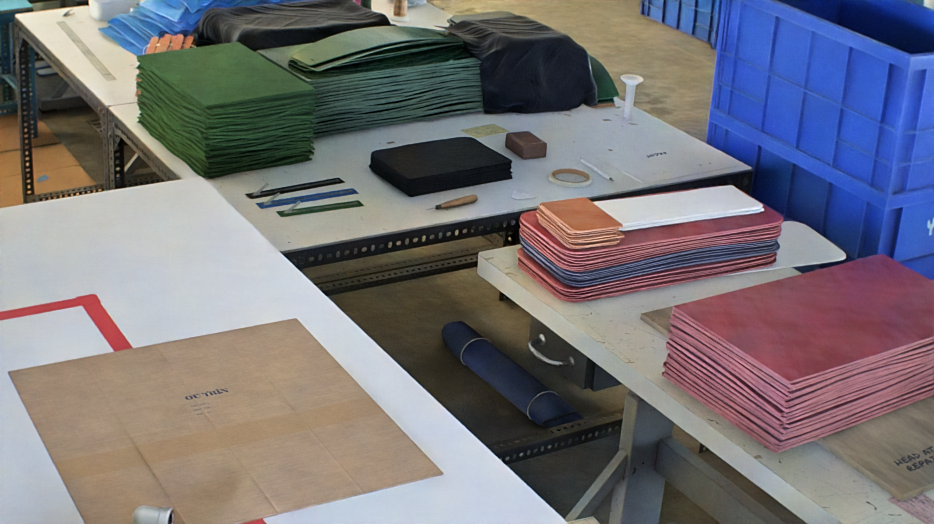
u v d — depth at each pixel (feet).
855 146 10.051
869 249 10.131
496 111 11.675
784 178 10.788
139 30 12.871
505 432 12.051
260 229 9.322
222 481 5.790
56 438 5.978
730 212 9.125
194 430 6.125
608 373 8.511
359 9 12.516
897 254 10.205
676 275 8.879
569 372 8.572
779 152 10.720
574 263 8.506
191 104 10.046
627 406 9.847
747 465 7.210
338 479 5.865
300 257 9.137
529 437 12.001
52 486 5.672
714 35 22.844
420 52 11.518
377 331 13.543
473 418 12.226
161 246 7.818
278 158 10.368
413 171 10.040
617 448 11.920
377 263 14.893
